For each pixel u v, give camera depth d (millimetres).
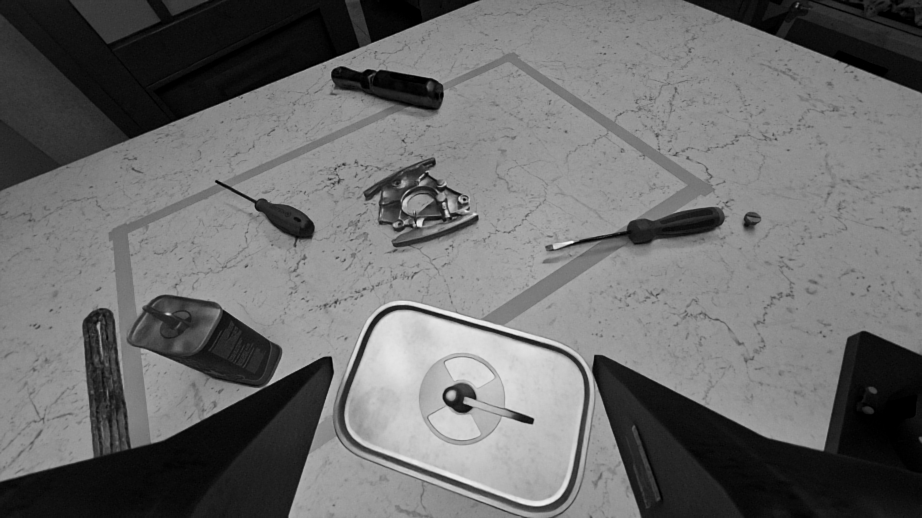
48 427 379
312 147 589
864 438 295
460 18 781
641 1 748
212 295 450
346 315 418
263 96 686
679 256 419
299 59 1094
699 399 336
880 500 53
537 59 667
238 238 497
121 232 524
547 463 103
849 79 557
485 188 505
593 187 487
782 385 336
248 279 458
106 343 421
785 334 360
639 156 511
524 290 414
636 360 360
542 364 113
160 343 303
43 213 563
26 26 687
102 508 53
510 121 578
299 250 476
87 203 566
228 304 441
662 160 502
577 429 106
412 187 505
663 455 72
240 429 72
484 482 103
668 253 422
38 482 58
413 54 718
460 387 92
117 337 430
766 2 1309
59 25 718
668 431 70
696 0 1417
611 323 383
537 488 101
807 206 440
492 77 649
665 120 546
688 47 643
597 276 415
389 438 109
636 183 484
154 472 60
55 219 553
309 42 1092
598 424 333
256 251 482
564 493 99
